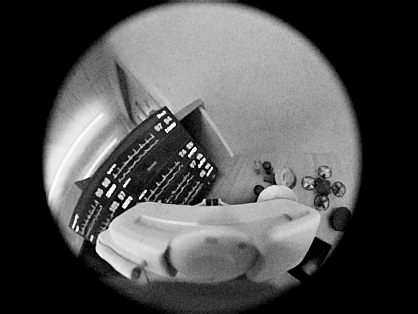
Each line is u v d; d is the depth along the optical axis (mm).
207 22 83
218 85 254
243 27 69
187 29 114
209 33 114
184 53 198
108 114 1399
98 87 645
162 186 229
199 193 303
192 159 285
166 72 300
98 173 133
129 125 2069
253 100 229
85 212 96
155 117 214
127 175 177
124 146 173
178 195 257
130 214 67
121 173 168
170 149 243
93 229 99
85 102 596
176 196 253
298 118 169
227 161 490
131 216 64
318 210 97
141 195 195
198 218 73
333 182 92
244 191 299
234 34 96
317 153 175
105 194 140
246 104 254
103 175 141
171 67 268
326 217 69
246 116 288
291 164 235
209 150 579
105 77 619
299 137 202
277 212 62
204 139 516
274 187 153
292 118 184
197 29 109
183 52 195
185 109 298
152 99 598
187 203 275
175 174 252
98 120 1204
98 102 875
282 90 151
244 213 74
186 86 322
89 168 1950
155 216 72
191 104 311
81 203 93
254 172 327
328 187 90
